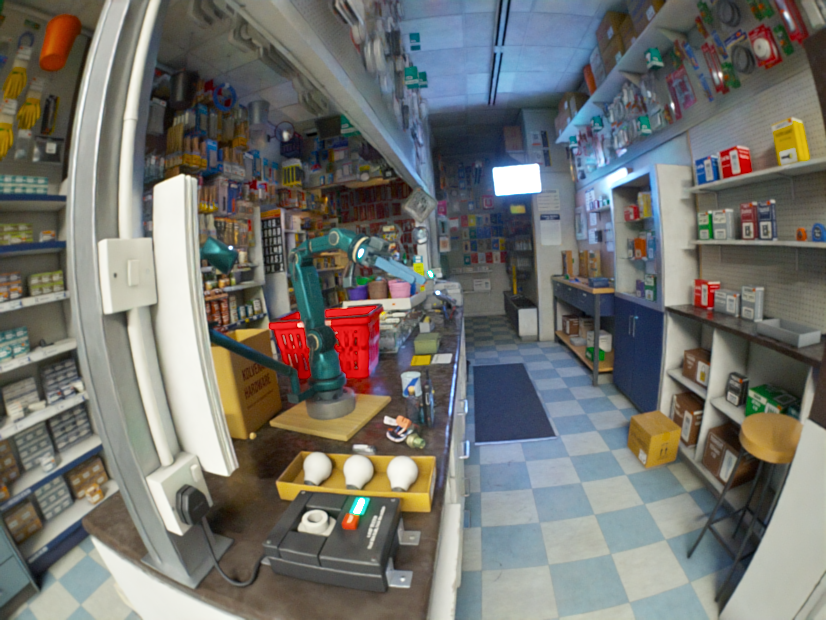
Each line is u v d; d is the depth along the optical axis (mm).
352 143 5095
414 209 3548
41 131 994
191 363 403
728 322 1355
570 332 4459
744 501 1073
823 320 821
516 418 2755
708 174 1526
